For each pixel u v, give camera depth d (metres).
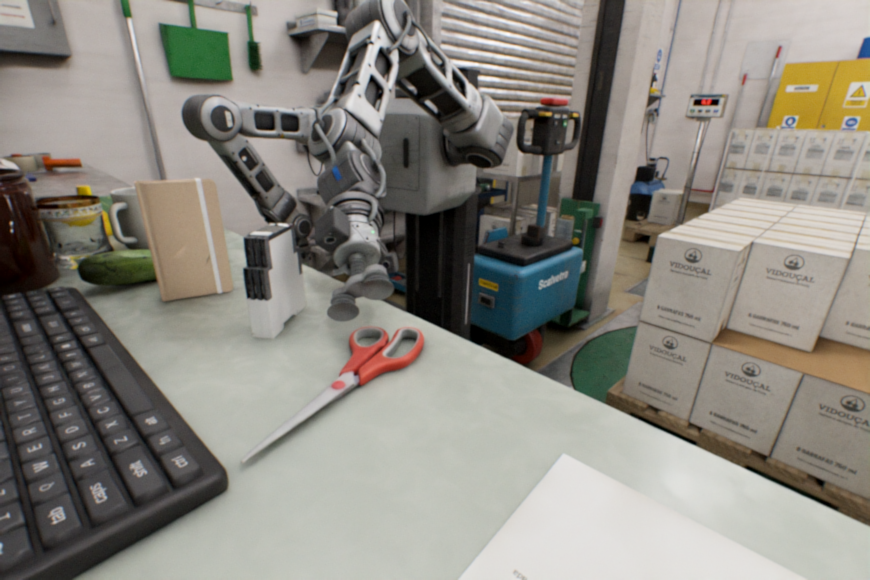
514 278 1.708
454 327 1.404
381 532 0.242
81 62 1.761
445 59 0.797
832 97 4.443
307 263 1.249
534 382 0.383
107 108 1.860
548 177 1.777
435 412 0.341
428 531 0.243
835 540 0.243
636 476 0.284
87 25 1.742
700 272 1.366
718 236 1.435
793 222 1.664
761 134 3.411
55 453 0.266
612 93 2.111
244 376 0.382
